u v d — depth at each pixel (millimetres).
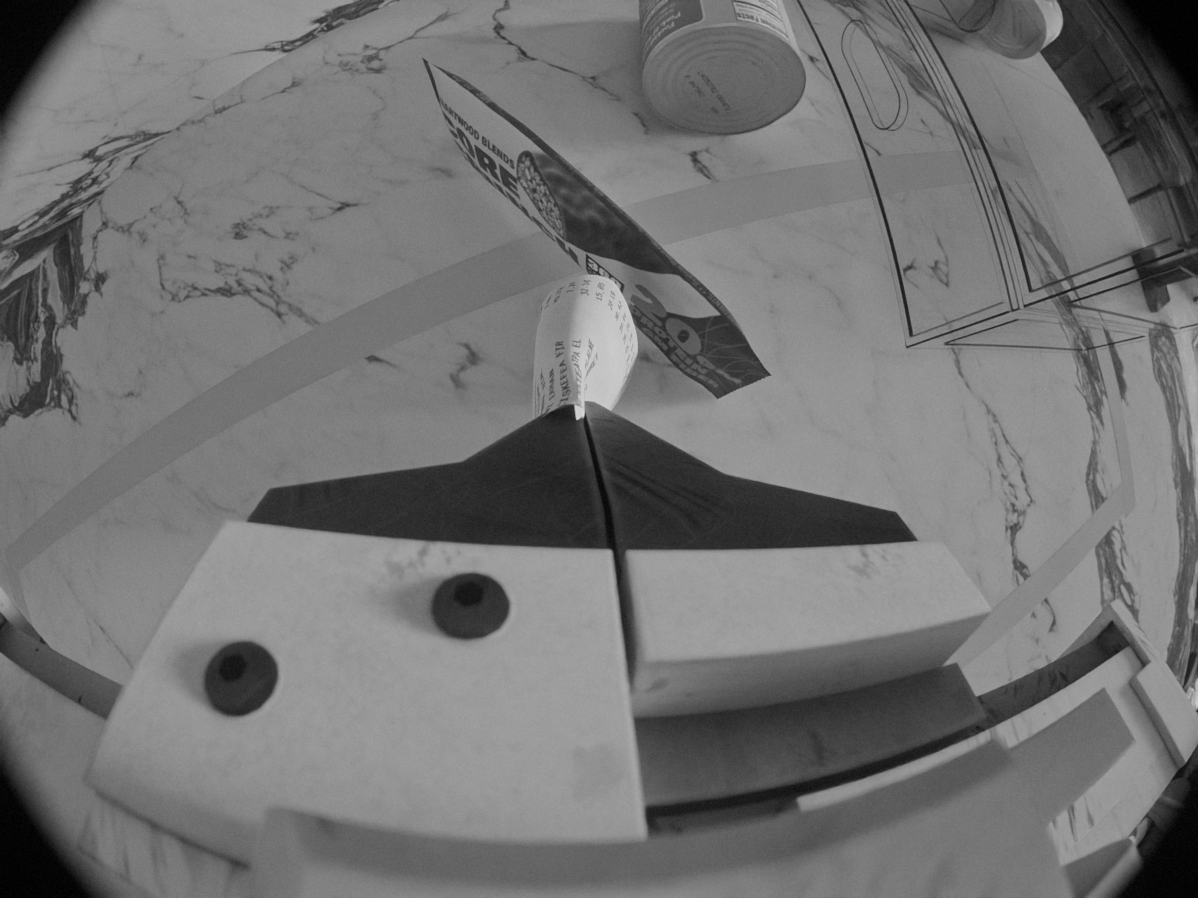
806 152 205
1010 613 203
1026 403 207
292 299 191
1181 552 217
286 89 194
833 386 201
